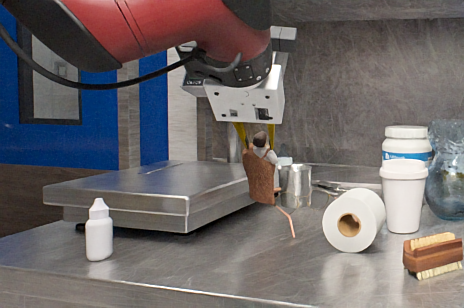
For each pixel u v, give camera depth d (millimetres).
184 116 1349
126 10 349
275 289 529
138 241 690
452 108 1052
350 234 657
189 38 401
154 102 1370
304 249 664
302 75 1136
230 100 560
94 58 351
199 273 573
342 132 1118
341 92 1114
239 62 453
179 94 1350
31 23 329
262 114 592
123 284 544
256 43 461
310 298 507
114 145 1480
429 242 581
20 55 354
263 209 884
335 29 1110
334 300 503
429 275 575
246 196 850
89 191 700
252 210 876
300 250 659
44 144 1548
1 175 1597
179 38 391
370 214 643
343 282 551
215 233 733
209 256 632
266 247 670
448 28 1046
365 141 1105
